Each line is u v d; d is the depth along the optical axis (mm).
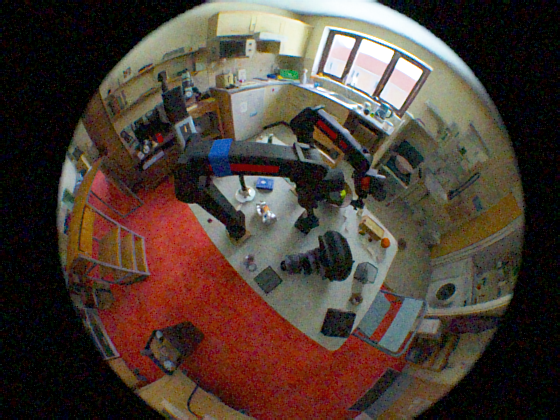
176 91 512
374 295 558
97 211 348
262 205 599
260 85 1217
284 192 710
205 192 243
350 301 534
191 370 583
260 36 586
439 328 652
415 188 1686
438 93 499
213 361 724
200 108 1073
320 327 470
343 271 407
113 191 1096
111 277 659
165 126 956
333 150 2024
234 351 832
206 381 561
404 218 1829
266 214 579
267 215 573
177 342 479
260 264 547
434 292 1180
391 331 535
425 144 1164
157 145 968
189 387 295
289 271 490
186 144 178
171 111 613
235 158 192
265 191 694
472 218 921
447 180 1140
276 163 221
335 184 312
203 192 239
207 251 1184
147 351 284
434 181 1284
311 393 672
